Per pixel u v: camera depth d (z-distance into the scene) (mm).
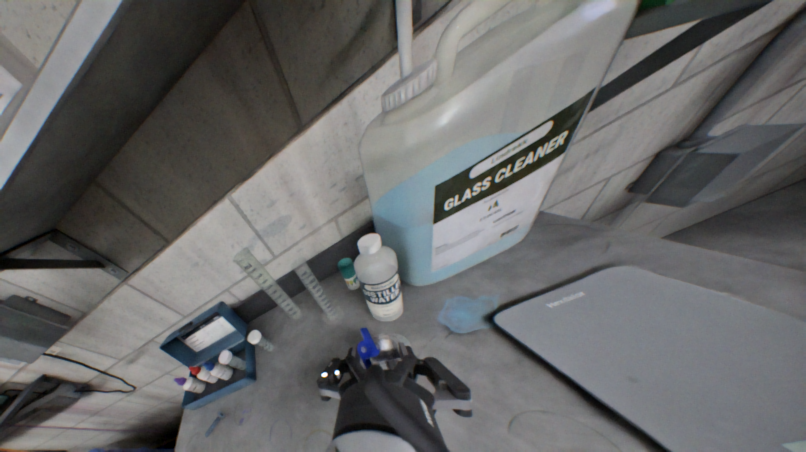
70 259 444
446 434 251
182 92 296
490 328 291
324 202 455
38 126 176
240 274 560
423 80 201
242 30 266
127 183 364
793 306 179
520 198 264
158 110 305
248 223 458
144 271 499
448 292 355
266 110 327
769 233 683
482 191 246
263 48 280
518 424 225
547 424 214
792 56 412
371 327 397
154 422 1310
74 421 1072
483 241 310
